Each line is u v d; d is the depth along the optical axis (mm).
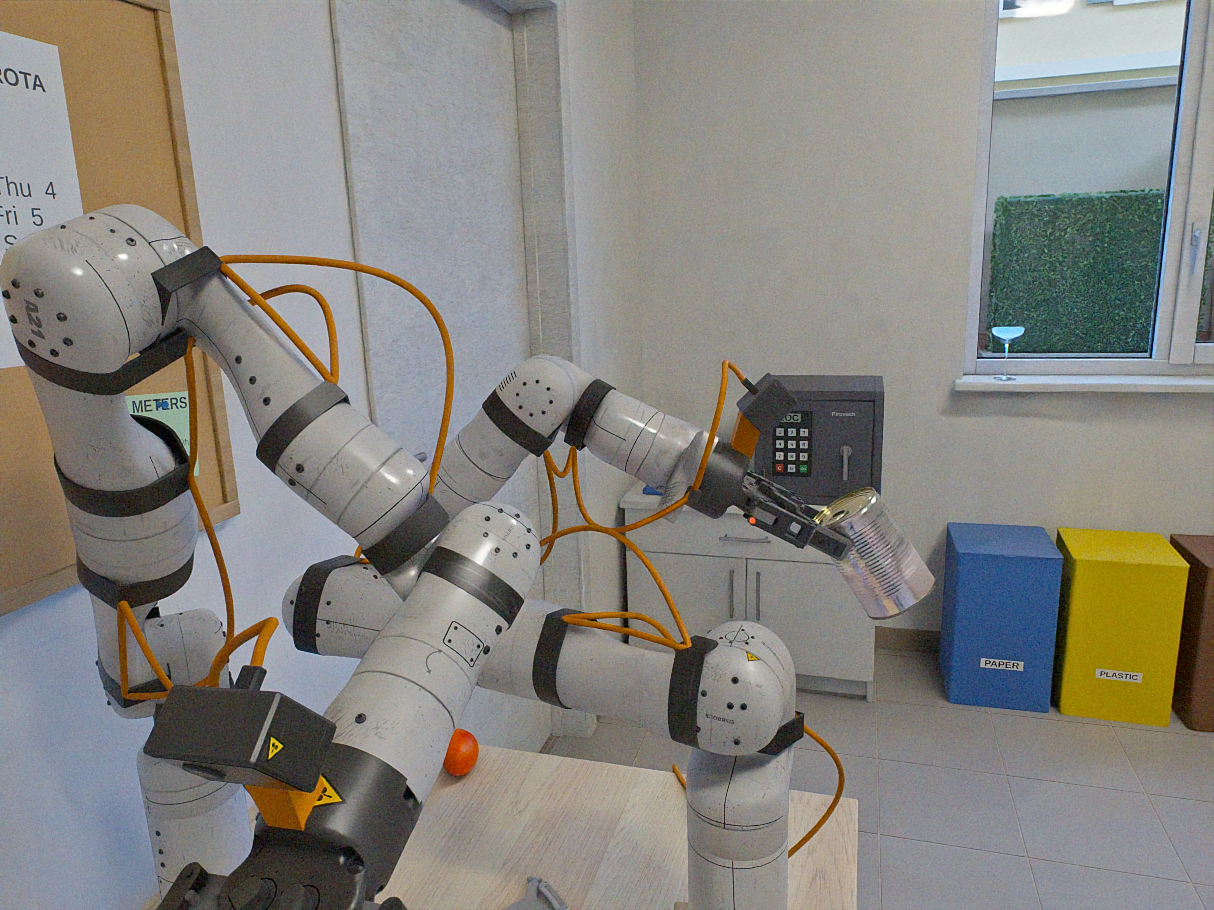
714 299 2955
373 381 1363
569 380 806
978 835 2078
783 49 2712
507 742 2254
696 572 2756
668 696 709
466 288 1938
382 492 557
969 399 2786
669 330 3027
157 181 935
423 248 1744
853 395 2522
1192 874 1925
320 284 1242
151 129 925
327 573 854
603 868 959
